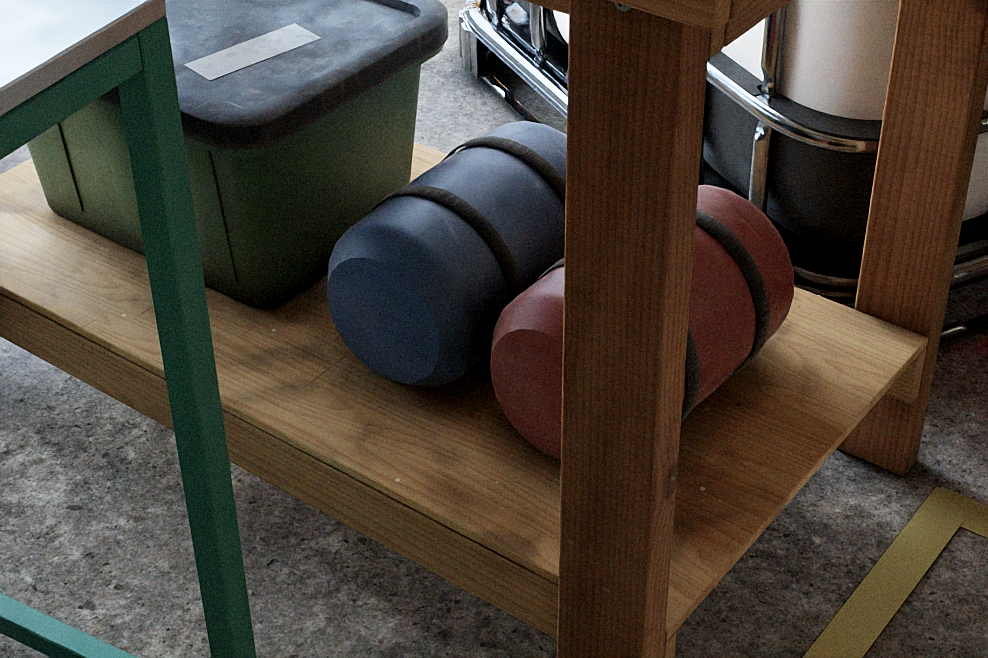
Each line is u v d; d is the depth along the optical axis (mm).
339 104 1657
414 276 1544
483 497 1528
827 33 1793
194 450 1204
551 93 2353
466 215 1586
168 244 1094
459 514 1510
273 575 1729
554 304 1467
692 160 1101
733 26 1080
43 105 945
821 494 1823
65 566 1742
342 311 1623
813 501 1813
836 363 1689
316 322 1756
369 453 1581
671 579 1440
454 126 2505
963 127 1579
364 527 1598
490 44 2516
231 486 1248
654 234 1122
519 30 2493
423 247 1549
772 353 1704
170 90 1043
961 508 1800
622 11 1046
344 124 1726
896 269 1709
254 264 1728
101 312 1775
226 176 1660
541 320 1467
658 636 1374
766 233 1594
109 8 991
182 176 1080
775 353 1704
